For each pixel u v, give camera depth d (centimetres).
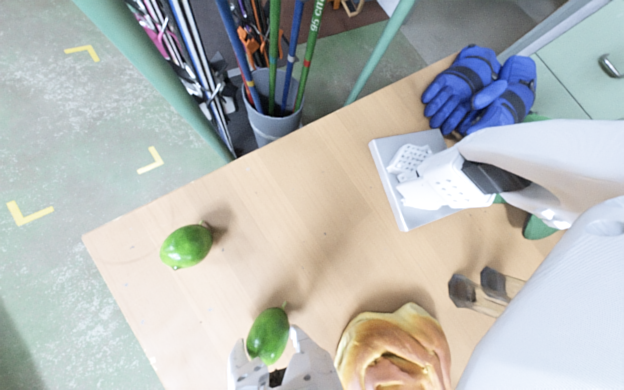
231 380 10.1
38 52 84.2
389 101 30.0
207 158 91.4
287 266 19.4
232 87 45.3
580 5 90.7
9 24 84.1
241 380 9.5
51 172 74.1
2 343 59.5
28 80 80.3
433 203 17.5
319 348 12.7
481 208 29.1
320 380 9.3
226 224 18.9
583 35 75.3
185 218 18.1
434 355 16.6
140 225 17.0
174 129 90.9
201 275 17.3
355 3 155.2
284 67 118.8
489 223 28.7
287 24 128.9
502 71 31.2
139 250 16.5
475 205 13.8
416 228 24.9
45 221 69.8
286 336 14.9
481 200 13.2
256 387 8.9
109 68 90.5
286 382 8.9
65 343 63.1
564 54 81.4
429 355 16.4
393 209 24.2
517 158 8.1
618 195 5.4
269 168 21.7
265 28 53.8
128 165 81.8
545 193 10.0
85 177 76.6
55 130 78.1
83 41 90.6
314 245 20.7
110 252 16.0
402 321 18.4
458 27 192.0
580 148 6.2
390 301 21.3
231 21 20.8
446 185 14.5
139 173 82.0
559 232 32.5
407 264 23.1
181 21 28.4
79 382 61.6
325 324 18.9
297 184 22.1
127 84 90.7
